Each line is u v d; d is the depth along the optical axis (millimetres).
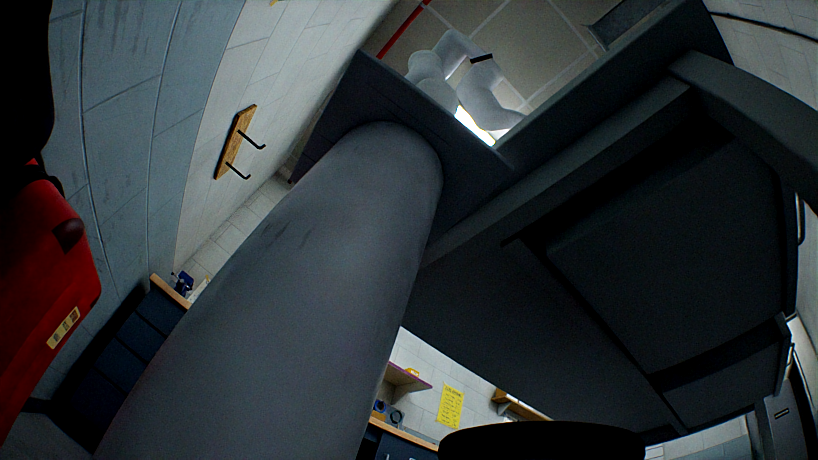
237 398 116
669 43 237
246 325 142
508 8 1670
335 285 178
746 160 209
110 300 983
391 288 213
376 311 192
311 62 1438
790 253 228
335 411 142
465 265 527
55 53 242
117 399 883
